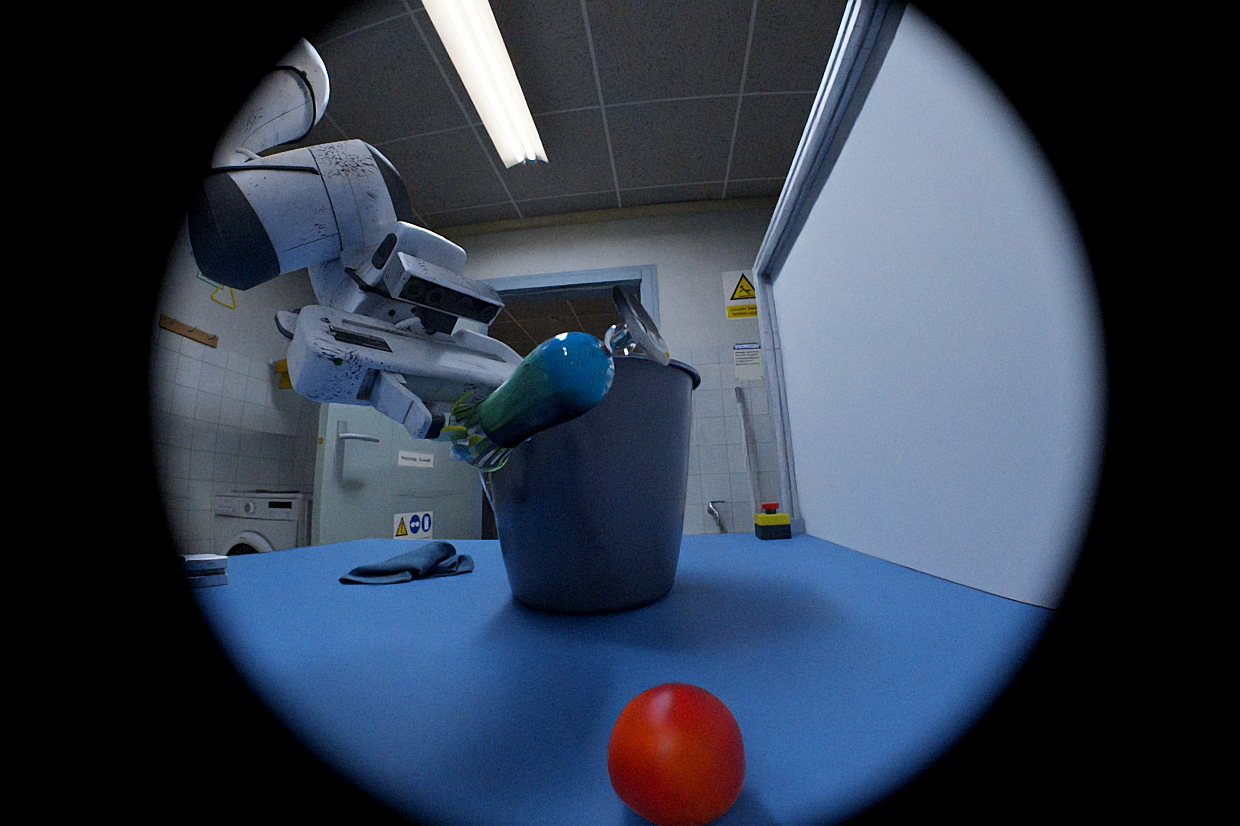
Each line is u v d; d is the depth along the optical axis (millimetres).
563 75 1630
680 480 494
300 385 223
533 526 439
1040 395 314
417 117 1769
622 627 391
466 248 2613
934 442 478
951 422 444
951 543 445
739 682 264
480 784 164
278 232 282
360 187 312
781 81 1674
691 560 726
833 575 543
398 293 281
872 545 646
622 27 1433
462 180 2219
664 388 476
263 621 364
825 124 661
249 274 284
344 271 332
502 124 1748
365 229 331
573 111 1820
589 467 432
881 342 596
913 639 298
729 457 2188
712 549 834
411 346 291
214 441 1877
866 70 534
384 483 1574
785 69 1613
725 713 154
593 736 208
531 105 1771
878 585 469
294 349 233
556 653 329
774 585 518
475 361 336
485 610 455
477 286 335
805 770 165
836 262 731
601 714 231
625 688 265
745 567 642
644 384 459
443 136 1902
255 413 2157
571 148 2045
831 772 160
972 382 406
